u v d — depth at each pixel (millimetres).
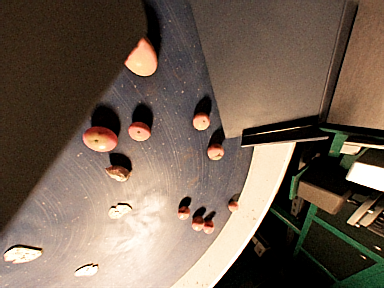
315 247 715
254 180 484
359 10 126
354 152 164
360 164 156
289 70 184
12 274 259
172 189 358
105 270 371
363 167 154
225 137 331
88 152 231
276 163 395
